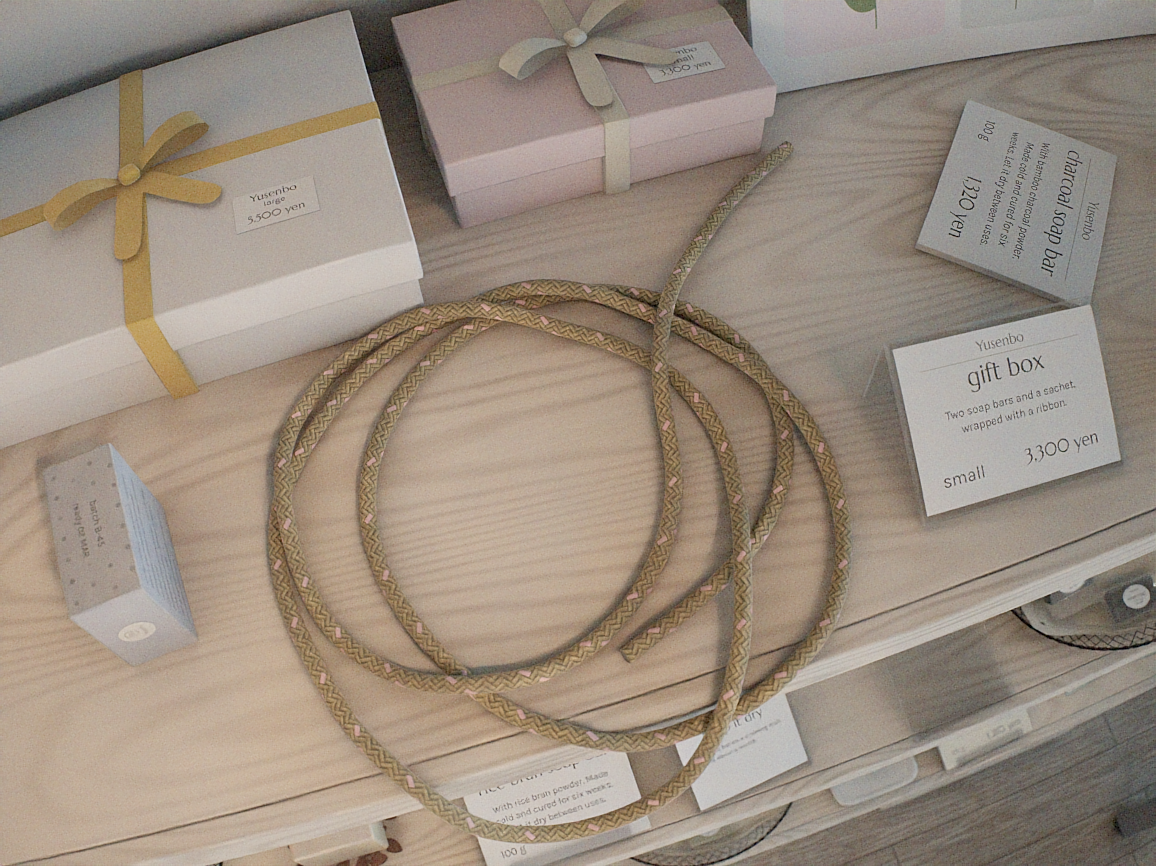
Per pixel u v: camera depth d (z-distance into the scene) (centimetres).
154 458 46.5
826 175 53.9
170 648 41.4
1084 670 81.1
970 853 177.0
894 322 49.0
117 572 36.9
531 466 45.7
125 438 47.1
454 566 43.4
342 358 47.9
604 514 44.4
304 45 51.6
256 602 42.8
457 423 46.9
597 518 44.3
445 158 48.2
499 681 39.4
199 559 43.8
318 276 44.3
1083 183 52.9
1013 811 180.3
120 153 48.1
